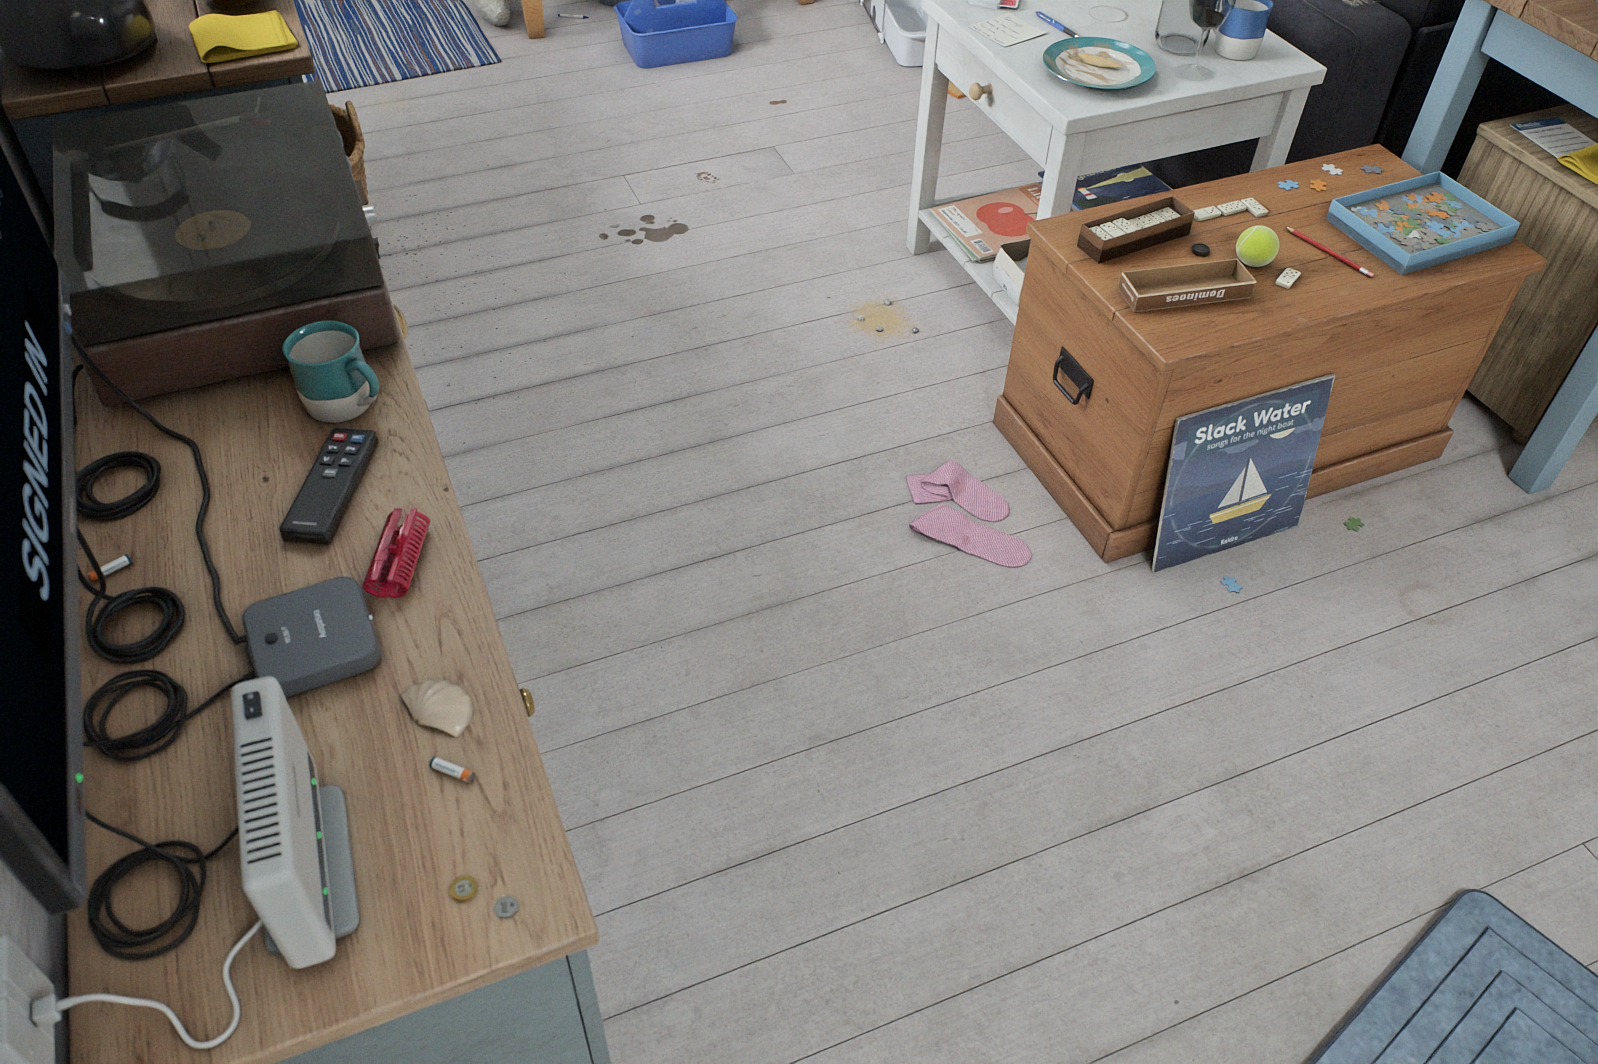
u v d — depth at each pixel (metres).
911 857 1.790
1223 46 2.275
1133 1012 1.639
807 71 3.474
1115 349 2.006
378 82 3.370
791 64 3.501
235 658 1.239
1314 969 1.685
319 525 1.339
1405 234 2.091
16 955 0.915
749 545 2.211
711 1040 1.603
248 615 1.242
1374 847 1.815
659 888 1.750
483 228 2.897
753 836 1.809
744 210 2.972
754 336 2.632
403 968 1.022
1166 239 2.094
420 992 1.008
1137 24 2.381
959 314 2.699
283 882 0.917
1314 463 2.260
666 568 2.169
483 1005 1.082
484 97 3.335
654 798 1.850
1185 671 2.033
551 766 1.885
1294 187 2.223
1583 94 2.048
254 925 1.045
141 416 1.488
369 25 3.610
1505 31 2.148
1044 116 2.177
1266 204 2.185
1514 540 2.255
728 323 2.662
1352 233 2.111
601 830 1.811
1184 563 2.200
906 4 3.765
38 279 1.136
